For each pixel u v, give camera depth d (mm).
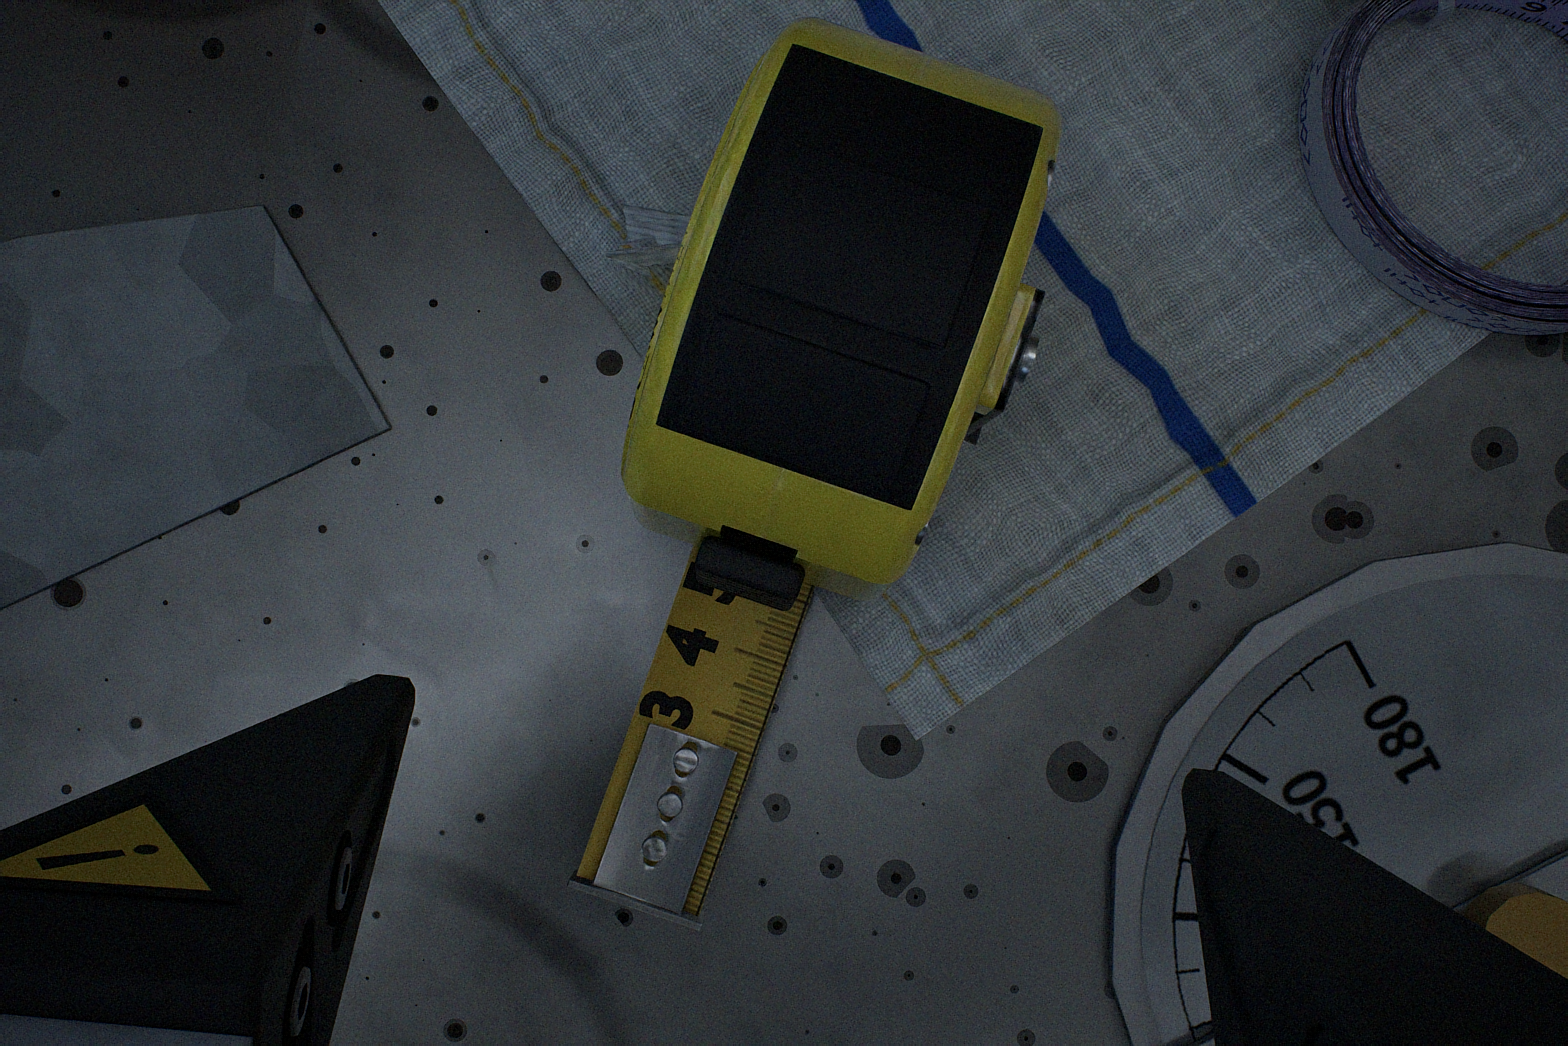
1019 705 281
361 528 281
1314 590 280
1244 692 278
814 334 208
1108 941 280
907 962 280
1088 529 281
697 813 268
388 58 283
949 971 280
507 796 280
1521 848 277
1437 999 140
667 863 268
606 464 281
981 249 209
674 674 270
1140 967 277
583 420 282
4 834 135
